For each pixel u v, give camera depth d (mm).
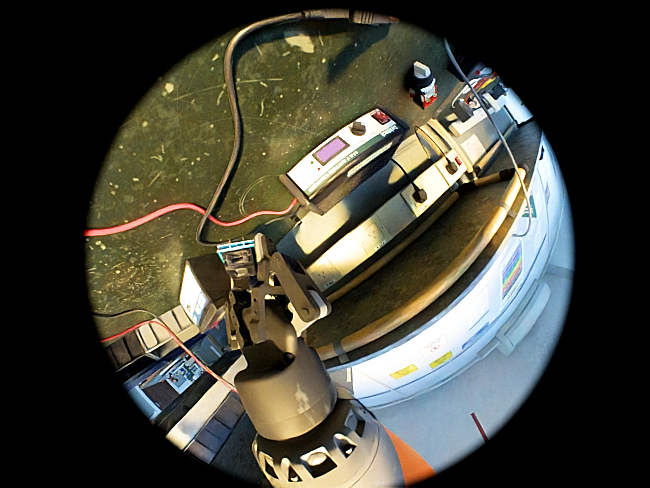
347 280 444
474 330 417
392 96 87
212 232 126
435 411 374
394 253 352
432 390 592
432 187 254
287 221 322
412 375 547
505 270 312
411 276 237
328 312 77
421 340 469
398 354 504
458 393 371
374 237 299
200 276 117
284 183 142
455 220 234
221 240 157
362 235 302
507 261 300
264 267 90
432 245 254
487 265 98
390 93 81
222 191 95
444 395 457
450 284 128
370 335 162
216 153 57
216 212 109
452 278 126
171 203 51
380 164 175
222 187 86
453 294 123
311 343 279
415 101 92
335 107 85
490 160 219
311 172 135
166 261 76
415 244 328
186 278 113
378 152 130
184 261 107
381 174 352
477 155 237
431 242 266
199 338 531
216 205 101
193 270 111
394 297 227
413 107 125
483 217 146
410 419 447
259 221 211
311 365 62
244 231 196
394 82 61
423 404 518
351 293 388
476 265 115
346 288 395
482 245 108
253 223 200
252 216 172
